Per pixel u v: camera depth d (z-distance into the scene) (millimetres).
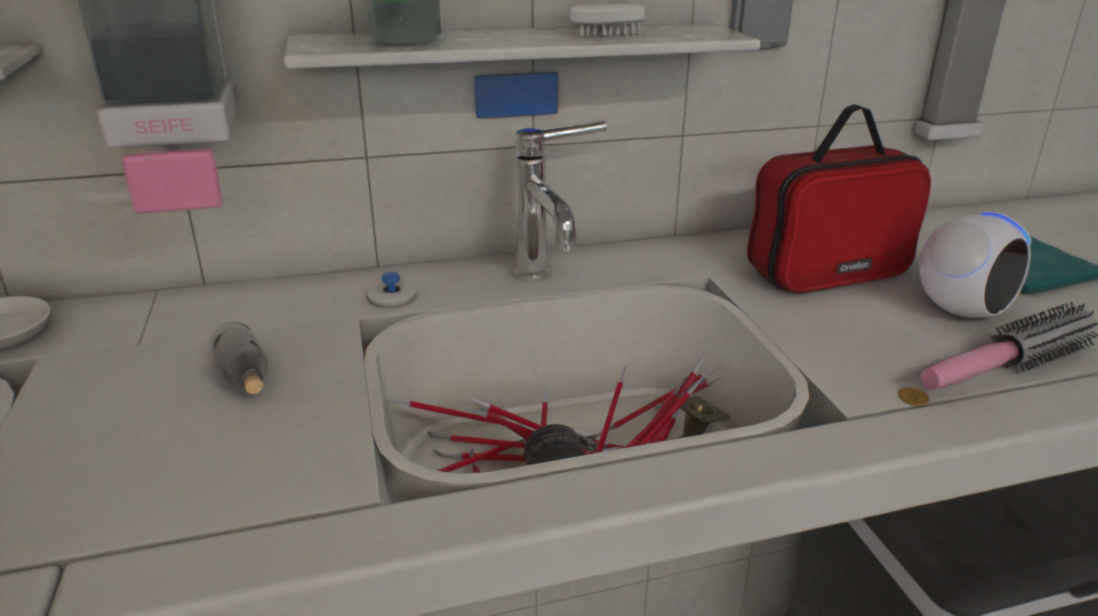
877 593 1101
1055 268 1011
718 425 954
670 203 1089
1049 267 1012
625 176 1051
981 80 1110
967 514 1092
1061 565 1015
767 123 1078
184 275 940
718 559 1444
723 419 871
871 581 1111
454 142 964
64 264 896
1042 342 807
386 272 925
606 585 1388
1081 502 1118
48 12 788
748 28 990
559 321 946
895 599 1061
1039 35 1144
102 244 898
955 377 759
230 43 847
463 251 1031
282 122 897
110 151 859
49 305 859
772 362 841
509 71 946
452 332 911
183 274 939
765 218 952
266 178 919
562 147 1008
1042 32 1144
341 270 994
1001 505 1109
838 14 1038
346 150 931
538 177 915
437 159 967
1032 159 1243
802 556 1297
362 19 874
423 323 893
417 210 988
